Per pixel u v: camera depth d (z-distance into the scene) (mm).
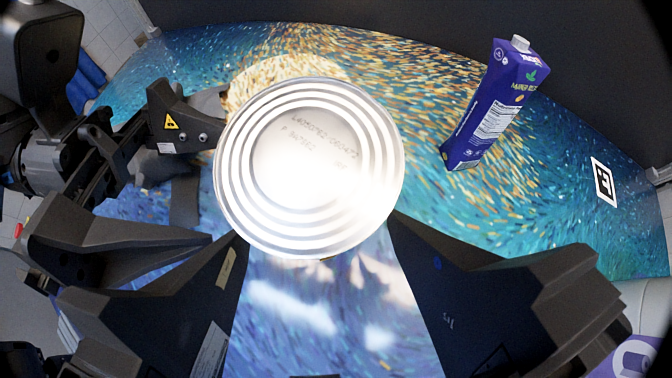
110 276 79
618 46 117
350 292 213
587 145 248
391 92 303
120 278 78
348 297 212
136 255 86
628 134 197
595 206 207
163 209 263
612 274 159
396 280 214
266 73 340
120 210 270
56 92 60
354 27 374
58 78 57
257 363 189
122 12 801
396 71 320
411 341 188
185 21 450
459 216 232
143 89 379
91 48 730
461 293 52
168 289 53
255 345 197
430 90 302
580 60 187
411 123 281
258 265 230
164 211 262
